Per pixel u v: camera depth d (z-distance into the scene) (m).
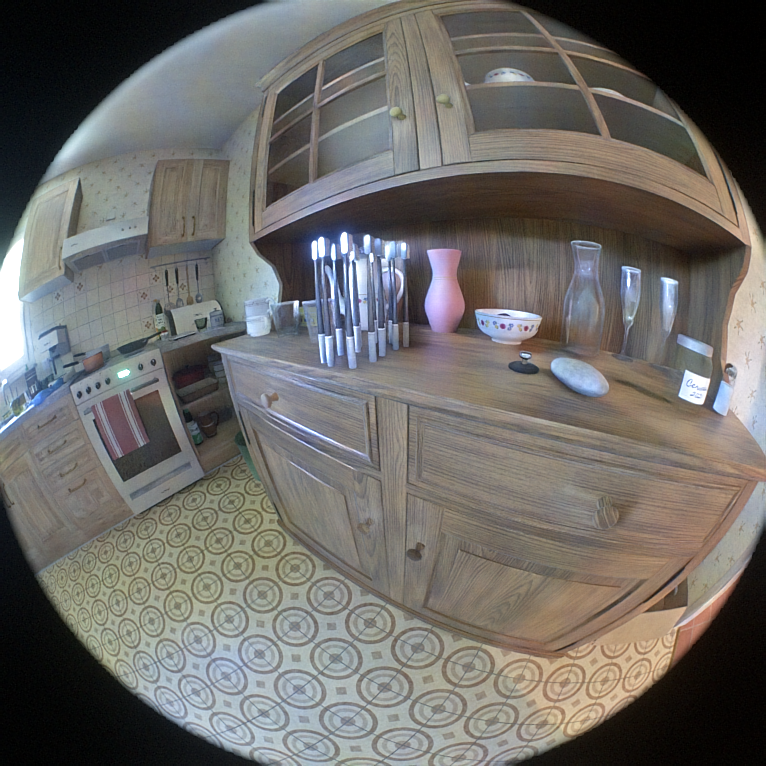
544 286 0.493
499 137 0.220
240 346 0.567
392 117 0.279
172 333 1.267
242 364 0.567
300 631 0.555
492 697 0.257
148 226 0.796
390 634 0.571
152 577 0.544
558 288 0.475
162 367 0.988
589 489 0.207
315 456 0.502
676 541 0.120
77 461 0.507
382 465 0.386
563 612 0.268
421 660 0.461
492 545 0.314
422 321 0.716
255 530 0.993
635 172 0.124
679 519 0.123
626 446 0.157
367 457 0.397
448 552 0.387
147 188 0.782
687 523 0.111
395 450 0.357
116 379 0.733
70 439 0.479
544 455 0.230
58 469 0.369
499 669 0.366
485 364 0.360
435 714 0.233
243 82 0.443
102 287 0.787
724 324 0.131
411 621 0.620
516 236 0.485
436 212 0.500
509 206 0.394
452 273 0.539
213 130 0.810
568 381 0.252
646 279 0.324
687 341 0.154
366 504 0.458
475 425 0.271
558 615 0.277
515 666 0.358
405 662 0.458
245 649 0.419
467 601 0.413
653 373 0.307
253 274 1.203
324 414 0.427
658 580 0.132
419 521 0.386
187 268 1.298
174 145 0.733
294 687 0.318
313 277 0.863
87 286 0.670
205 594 0.594
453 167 0.281
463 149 0.258
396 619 0.631
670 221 0.154
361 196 0.388
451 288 0.543
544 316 0.519
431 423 0.300
